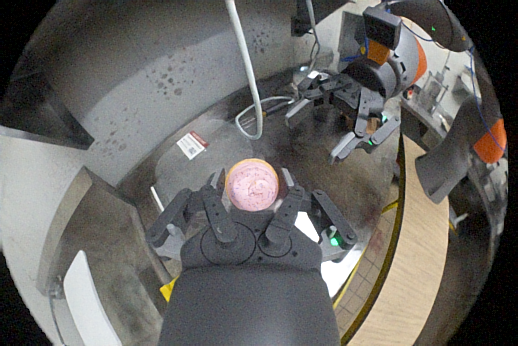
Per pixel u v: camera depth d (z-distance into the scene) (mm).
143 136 365
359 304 690
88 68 127
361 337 135
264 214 96
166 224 82
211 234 80
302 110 155
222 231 72
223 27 300
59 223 172
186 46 282
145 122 345
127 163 365
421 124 642
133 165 387
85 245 269
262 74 551
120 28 123
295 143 470
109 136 274
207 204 95
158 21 177
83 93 152
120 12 90
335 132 479
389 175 361
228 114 542
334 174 396
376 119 450
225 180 167
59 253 156
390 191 1149
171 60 284
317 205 106
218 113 504
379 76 100
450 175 166
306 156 439
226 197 402
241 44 138
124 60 191
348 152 122
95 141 243
